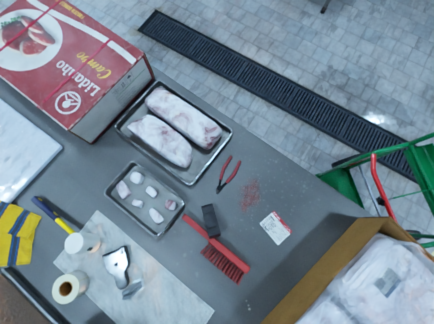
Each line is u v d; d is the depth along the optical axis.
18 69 0.861
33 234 0.860
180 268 0.830
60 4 0.946
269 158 0.943
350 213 0.883
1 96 1.020
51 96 0.830
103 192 0.904
